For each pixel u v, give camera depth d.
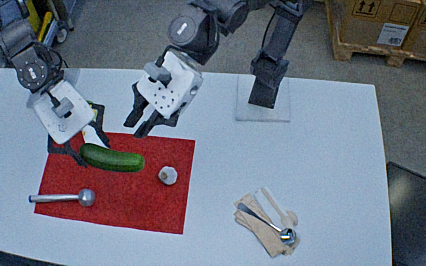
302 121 1.188
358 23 1.972
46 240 1.018
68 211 1.057
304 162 1.121
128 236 1.026
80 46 2.350
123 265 0.986
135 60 2.274
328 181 1.090
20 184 1.103
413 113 2.056
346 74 2.194
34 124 1.207
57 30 2.247
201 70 2.223
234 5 0.683
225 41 2.327
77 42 2.369
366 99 1.223
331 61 2.242
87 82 1.281
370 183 1.081
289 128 1.177
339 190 1.075
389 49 2.113
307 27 2.378
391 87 2.146
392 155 1.933
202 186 1.094
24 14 0.907
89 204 1.062
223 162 1.128
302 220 1.037
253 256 0.993
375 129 1.168
